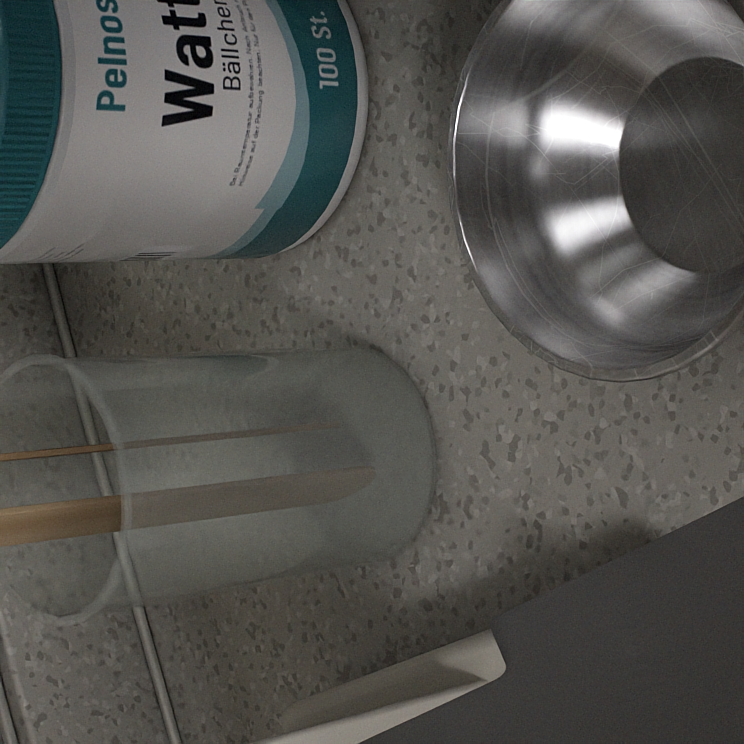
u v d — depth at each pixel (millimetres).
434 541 478
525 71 419
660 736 51
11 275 581
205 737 549
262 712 530
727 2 363
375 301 489
